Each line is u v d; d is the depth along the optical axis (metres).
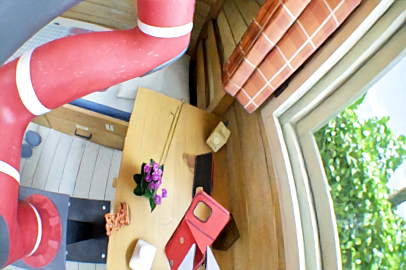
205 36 1.245
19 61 0.123
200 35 1.243
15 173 0.135
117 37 0.201
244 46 0.338
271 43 0.293
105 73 0.199
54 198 0.352
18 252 0.141
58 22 0.849
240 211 0.511
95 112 0.793
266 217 0.394
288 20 0.240
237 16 0.772
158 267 0.362
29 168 0.710
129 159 0.452
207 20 1.127
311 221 0.262
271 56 0.315
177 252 0.240
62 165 0.874
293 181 0.306
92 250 0.769
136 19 1.152
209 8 1.099
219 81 0.751
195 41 1.362
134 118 0.517
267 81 0.355
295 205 0.287
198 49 1.279
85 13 1.007
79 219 0.803
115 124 0.851
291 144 0.364
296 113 0.327
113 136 0.968
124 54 0.202
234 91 0.425
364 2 0.136
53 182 0.794
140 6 0.173
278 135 0.368
